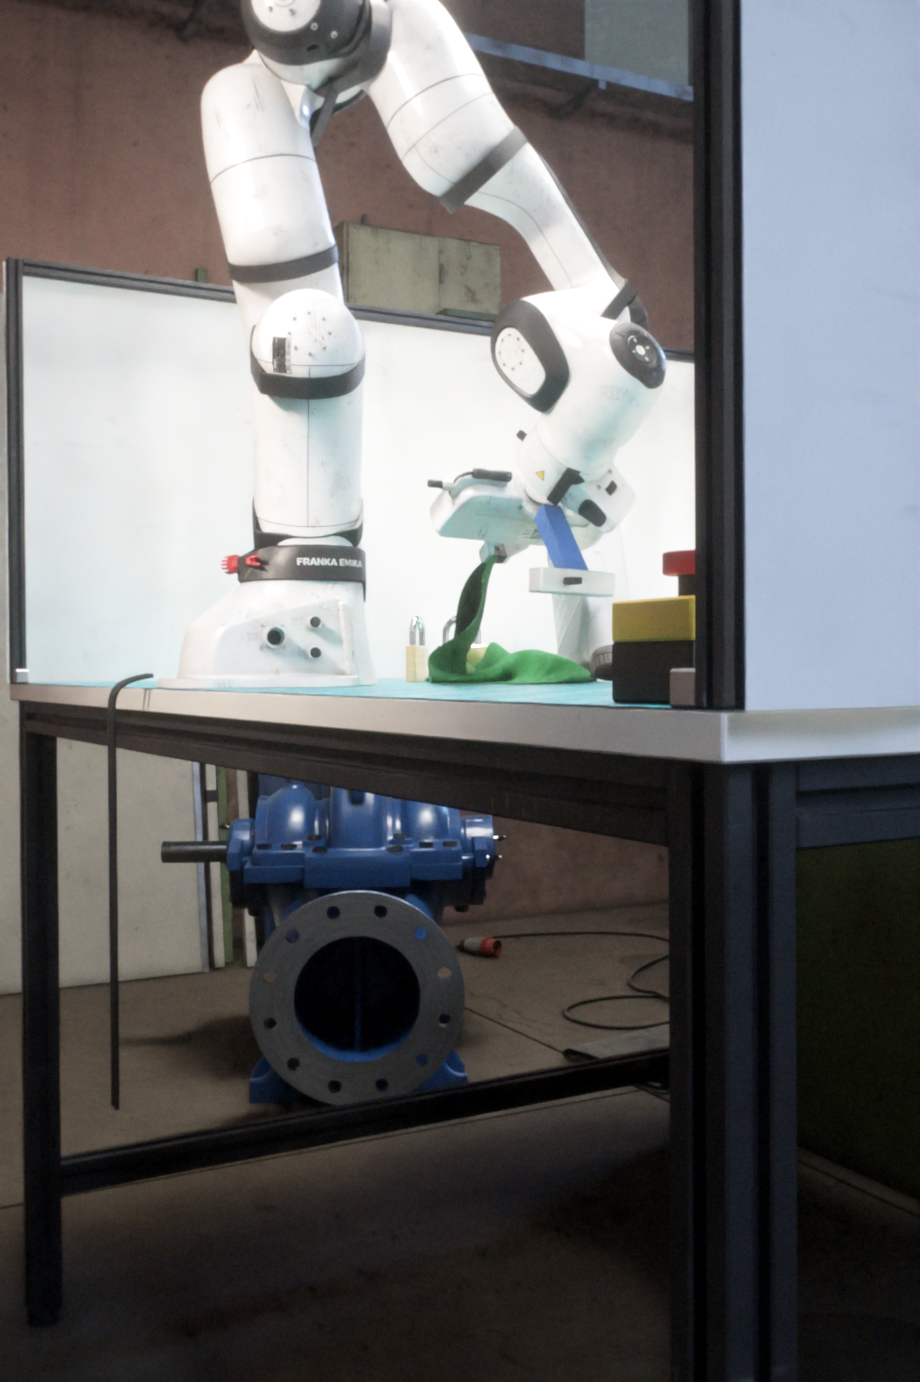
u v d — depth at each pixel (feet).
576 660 5.392
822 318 1.997
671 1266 2.142
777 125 1.950
